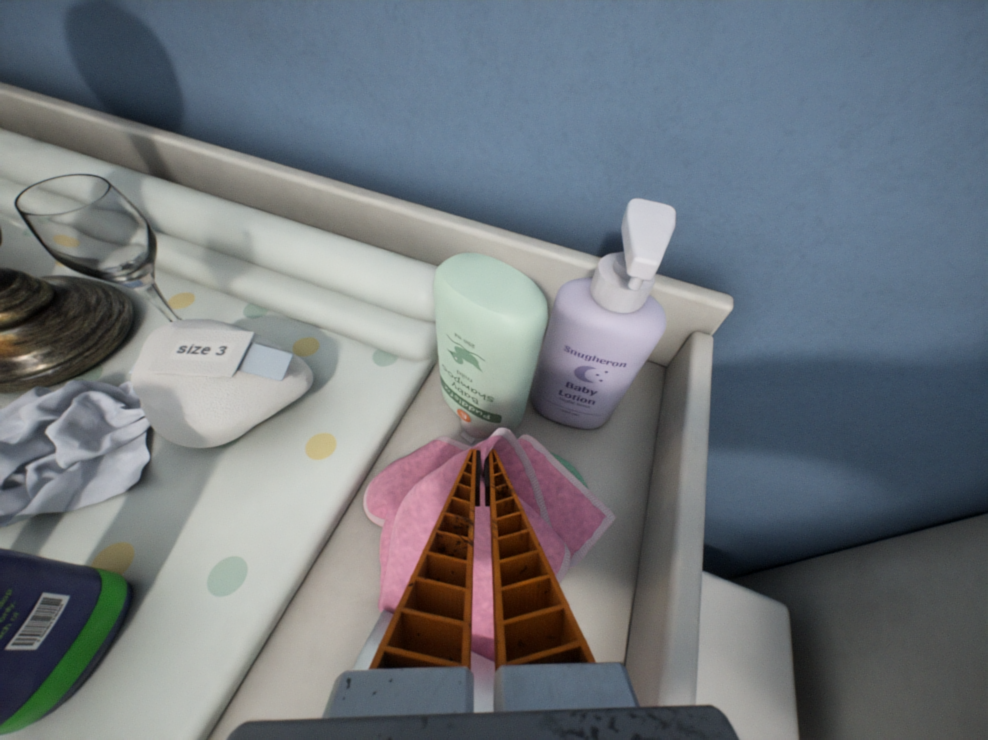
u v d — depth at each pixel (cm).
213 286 35.9
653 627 21.3
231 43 32.1
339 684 7.0
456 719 5.4
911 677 42.3
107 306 31.0
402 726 5.3
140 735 18.8
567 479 24.2
